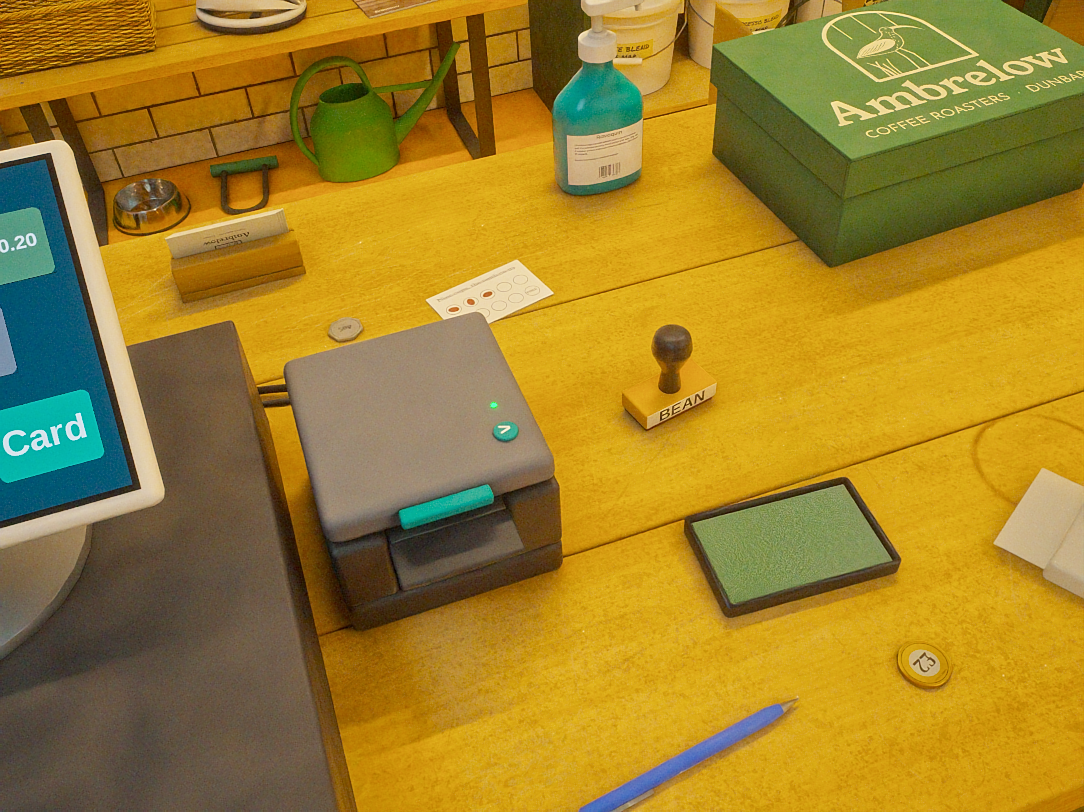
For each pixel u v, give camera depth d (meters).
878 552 0.592
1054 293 0.759
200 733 0.435
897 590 0.584
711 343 0.739
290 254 0.805
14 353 0.448
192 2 2.290
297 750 0.427
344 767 0.499
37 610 0.474
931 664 0.547
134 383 0.461
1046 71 0.787
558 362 0.734
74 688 0.453
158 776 0.422
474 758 0.526
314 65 2.379
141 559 0.502
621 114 0.831
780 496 0.623
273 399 0.722
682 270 0.803
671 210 0.859
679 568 0.602
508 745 0.530
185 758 0.427
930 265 0.790
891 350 0.725
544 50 2.646
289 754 0.426
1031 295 0.759
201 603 0.482
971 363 0.711
